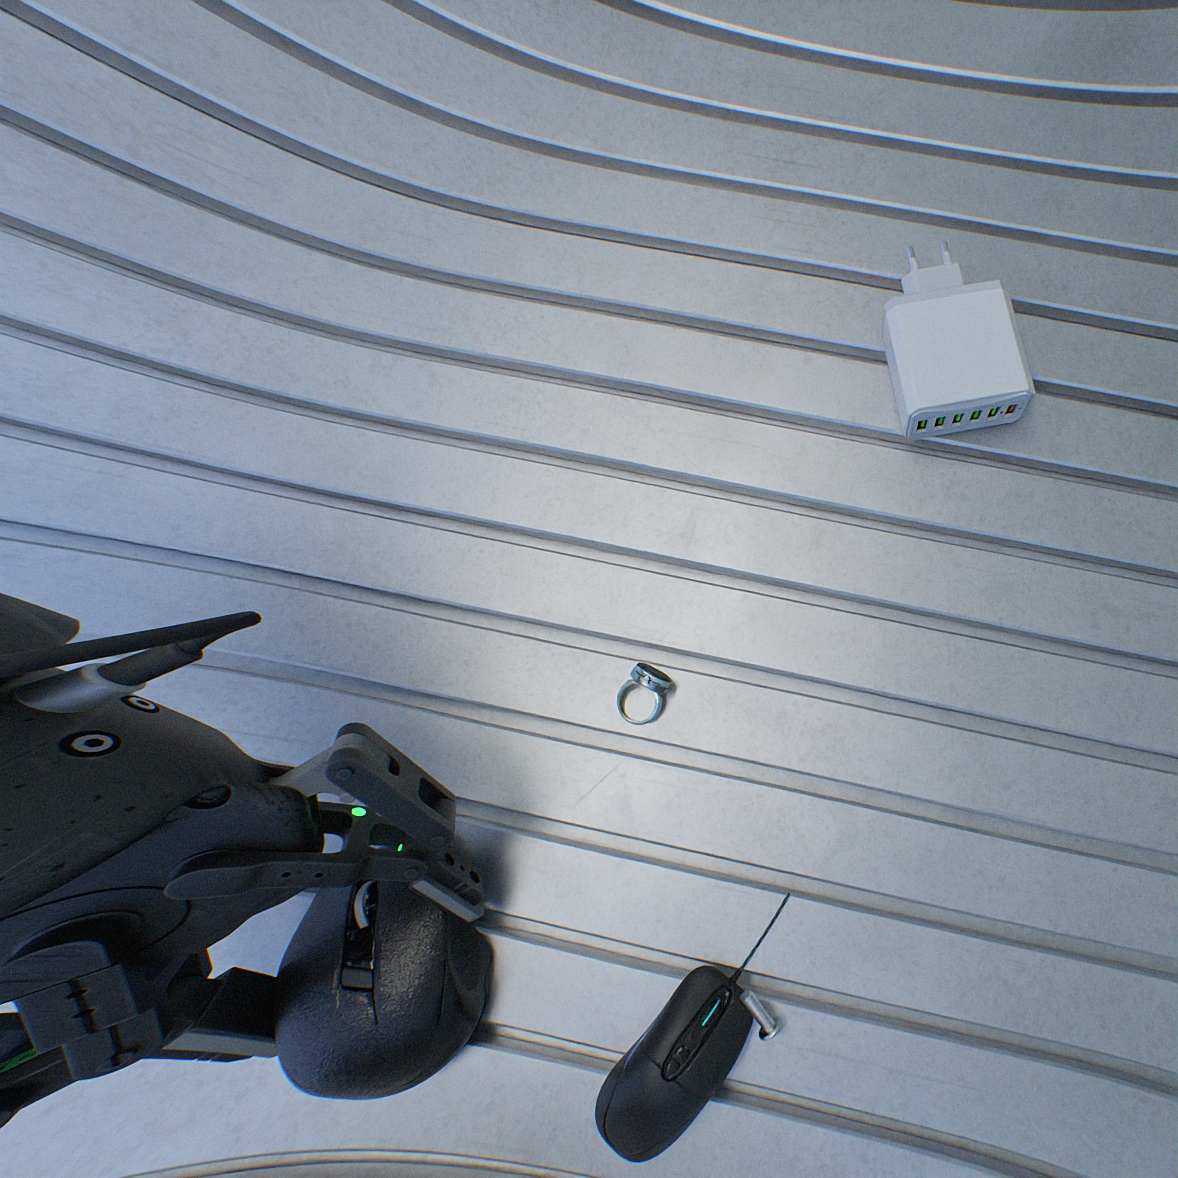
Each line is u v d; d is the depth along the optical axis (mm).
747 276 404
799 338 400
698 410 389
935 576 368
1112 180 421
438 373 395
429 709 369
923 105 425
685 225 412
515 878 342
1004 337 356
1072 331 395
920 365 354
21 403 390
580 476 382
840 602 378
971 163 417
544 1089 323
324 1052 296
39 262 404
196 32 428
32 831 225
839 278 414
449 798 305
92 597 372
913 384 352
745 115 430
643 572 371
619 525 376
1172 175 414
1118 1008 326
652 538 374
